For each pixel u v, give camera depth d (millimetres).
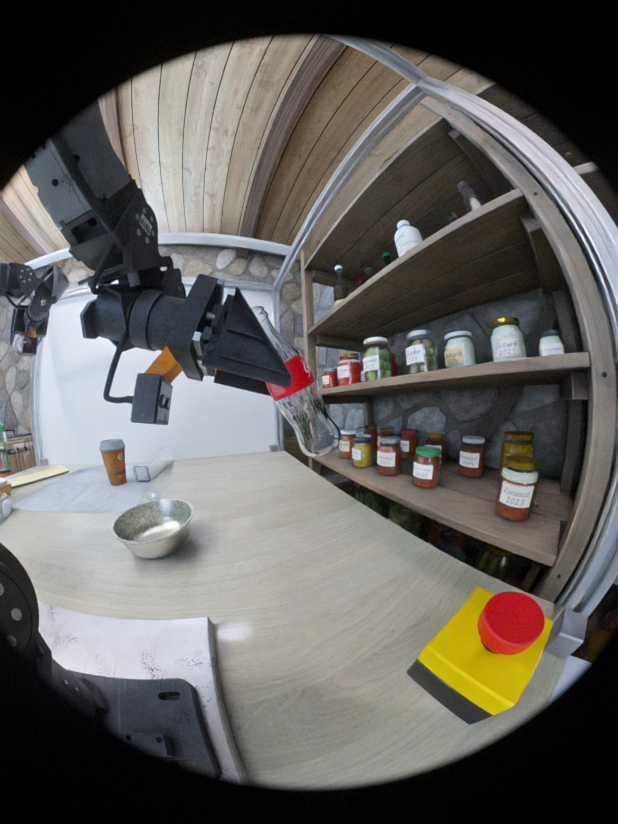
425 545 193
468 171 180
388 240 569
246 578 164
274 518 294
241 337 155
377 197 374
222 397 708
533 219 89
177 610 104
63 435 410
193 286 118
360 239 582
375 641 86
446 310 515
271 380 162
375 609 119
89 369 465
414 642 77
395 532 233
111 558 136
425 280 377
